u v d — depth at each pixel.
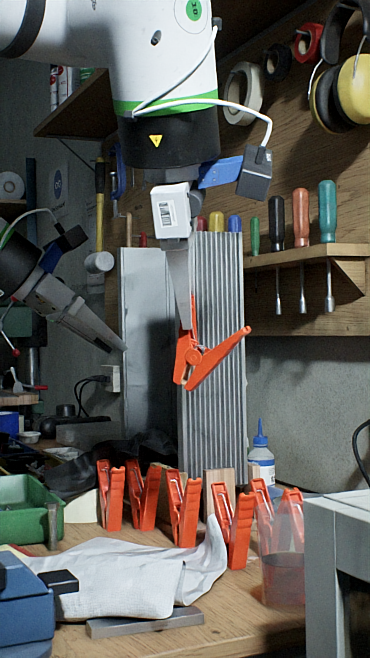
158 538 1.126
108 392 2.419
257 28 1.544
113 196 2.145
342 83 1.145
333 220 1.240
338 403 1.360
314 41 1.278
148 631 0.780
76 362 2.706
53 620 0.731
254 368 1.616
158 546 1.085
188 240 0.830
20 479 1.365
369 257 1.228
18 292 1.200
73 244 1.190
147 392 1.384
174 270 0.855
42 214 3.063
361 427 1.146
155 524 1.196
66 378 2.816
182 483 1.131
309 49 1.290
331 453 1.381
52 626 0.730
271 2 1.422
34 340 2.779
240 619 0.807
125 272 1.365
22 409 2.376
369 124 1.222
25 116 3.271
